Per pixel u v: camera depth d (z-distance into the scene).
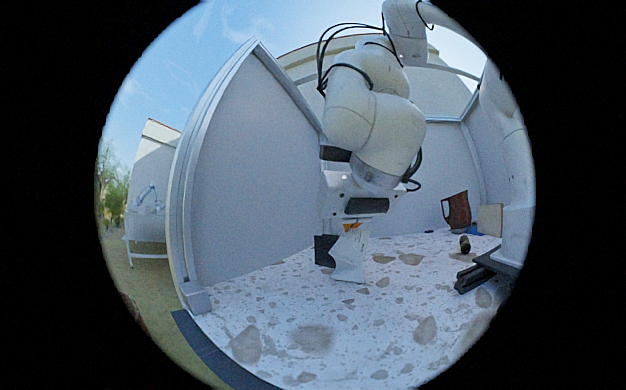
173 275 0.098
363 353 0.055
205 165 0.203
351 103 0.100
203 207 0.194
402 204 0.679
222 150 0.241
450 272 0.138
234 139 0.272
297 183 0.557
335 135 0.123
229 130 0.256
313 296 0.184
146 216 0.892
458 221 0.338
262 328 0.096
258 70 0.329
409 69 0.818
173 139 2.559
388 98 0.099
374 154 0.132
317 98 1.141
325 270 0.305
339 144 0.133
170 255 0.096
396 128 0.104
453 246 0.248
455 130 0.552
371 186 0.162
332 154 0.222
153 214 1.086
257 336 0.080
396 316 0.098
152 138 1.756
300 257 0.429
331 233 0.795
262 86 0.360
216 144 0.226
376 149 0.126
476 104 0.269
